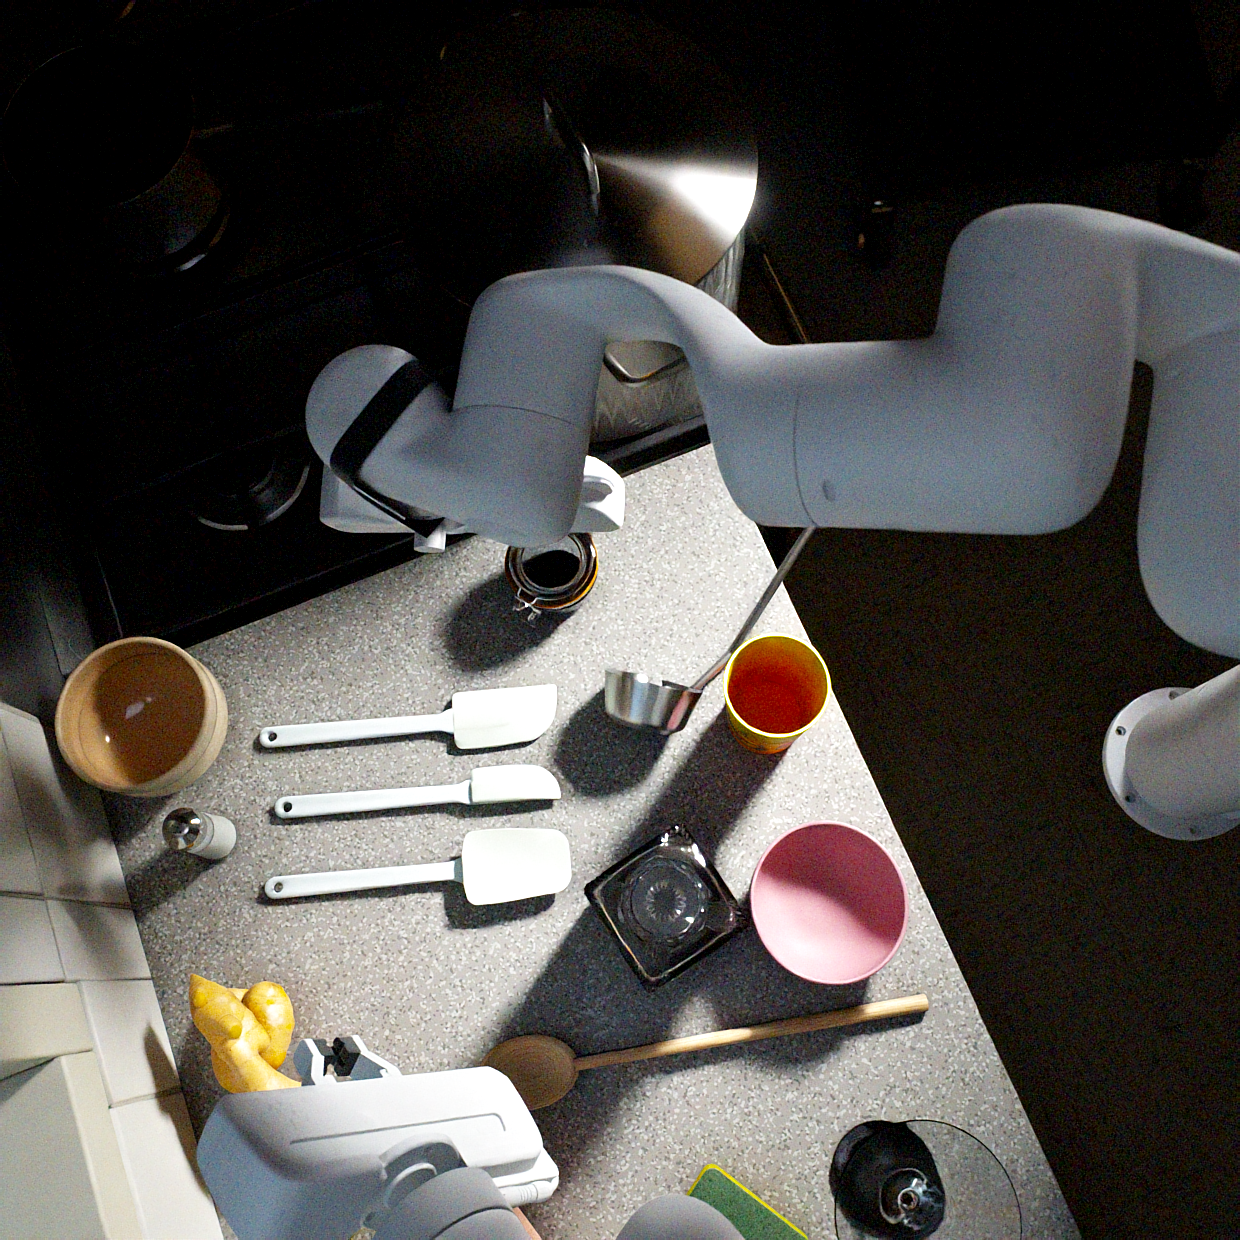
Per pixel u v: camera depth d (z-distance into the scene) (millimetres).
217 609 1109
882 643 2008
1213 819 1014
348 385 654
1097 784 1929
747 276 1217
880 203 2077
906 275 2182
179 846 982
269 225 1262
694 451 1136
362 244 1203
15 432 1170
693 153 940
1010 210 534
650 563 1110
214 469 1164
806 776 1052
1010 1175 961
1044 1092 1815
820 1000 1003
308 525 1172
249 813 1069
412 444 647
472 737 1067
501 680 1088
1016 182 2220
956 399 512
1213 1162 1778
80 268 1260
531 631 1099
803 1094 985
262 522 1173
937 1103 978
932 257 2189
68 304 1250
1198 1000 1838
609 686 1024
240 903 1048
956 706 1974
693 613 1095
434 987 1022
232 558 1167
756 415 555
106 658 1032
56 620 1117
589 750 1068
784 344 1195
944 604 2019
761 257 1293
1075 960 1862
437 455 641
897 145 1926
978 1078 981
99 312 1245
